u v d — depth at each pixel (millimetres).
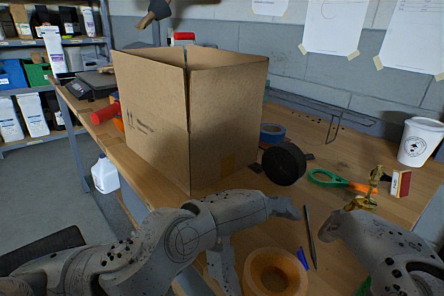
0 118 2244
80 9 2604
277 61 1078
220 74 447
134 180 567
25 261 1362
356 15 788
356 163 666
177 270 231
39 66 2220
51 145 2566
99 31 2798
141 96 545
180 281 507
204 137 487
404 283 170
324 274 372
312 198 530
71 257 243
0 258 1376
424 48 682
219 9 1263
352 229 248
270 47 1086
